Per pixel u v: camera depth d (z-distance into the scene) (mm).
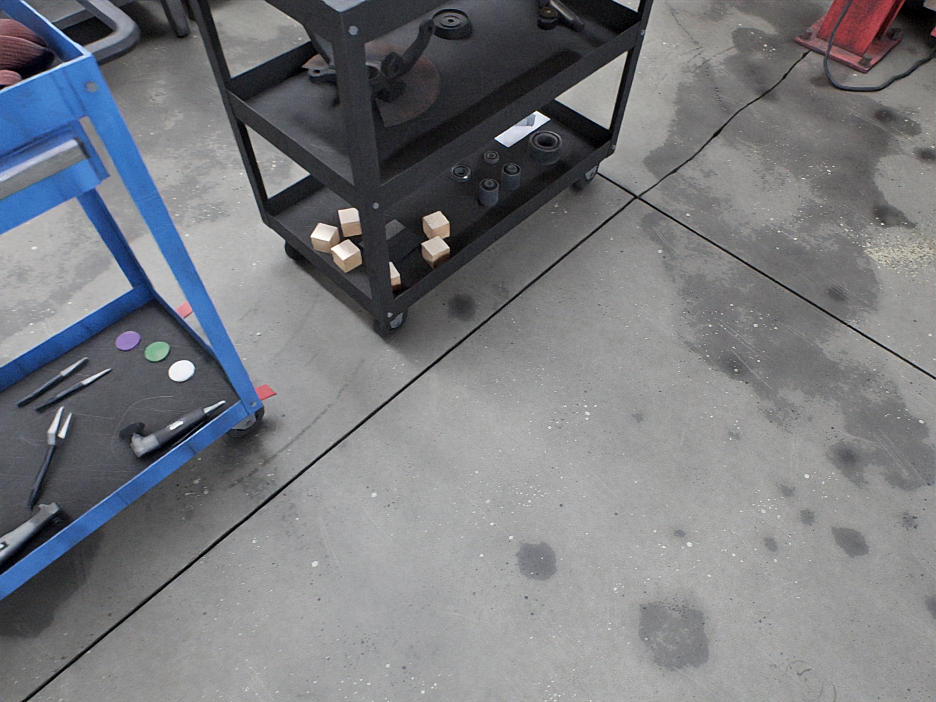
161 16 2386
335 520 1341
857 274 1757
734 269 1757
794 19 2481
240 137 1397
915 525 1365
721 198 1913
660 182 1945
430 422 1474
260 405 1334
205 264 1721
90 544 1301
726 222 1857
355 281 1530
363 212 1189
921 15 2520
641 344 1610
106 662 1182
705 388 1542
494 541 1324
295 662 1190
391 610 1245
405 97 1343
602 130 1794
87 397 1339
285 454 1421
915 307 1698
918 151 2056
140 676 1171
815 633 1240
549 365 1568
